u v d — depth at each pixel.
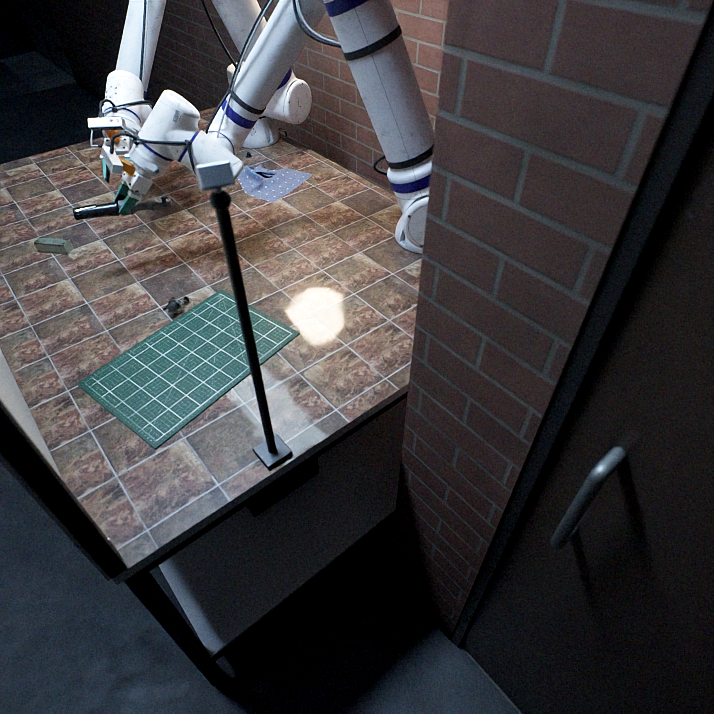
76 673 1.517
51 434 1.086
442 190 0.729
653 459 0.677
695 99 0.446
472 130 0.641
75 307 1.387
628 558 0.804
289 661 1.543
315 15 1.173
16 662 1.537
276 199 1.806
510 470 0.915
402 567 1.609
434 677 1.512
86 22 4.263
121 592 1.685
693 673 0.808
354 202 1.793
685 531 0.690
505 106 0.590
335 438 1.109
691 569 0.713
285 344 1.279
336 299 1.410
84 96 5.068
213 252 1.573
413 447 1.169
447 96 0.646
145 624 1.616
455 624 1.480
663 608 0.793
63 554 1.776
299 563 1.522
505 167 0.628
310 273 1.495
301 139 2.584
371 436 1.850
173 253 1.570
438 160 0.708
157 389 1.173
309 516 1.630
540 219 0.624
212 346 1.274
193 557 1.535
